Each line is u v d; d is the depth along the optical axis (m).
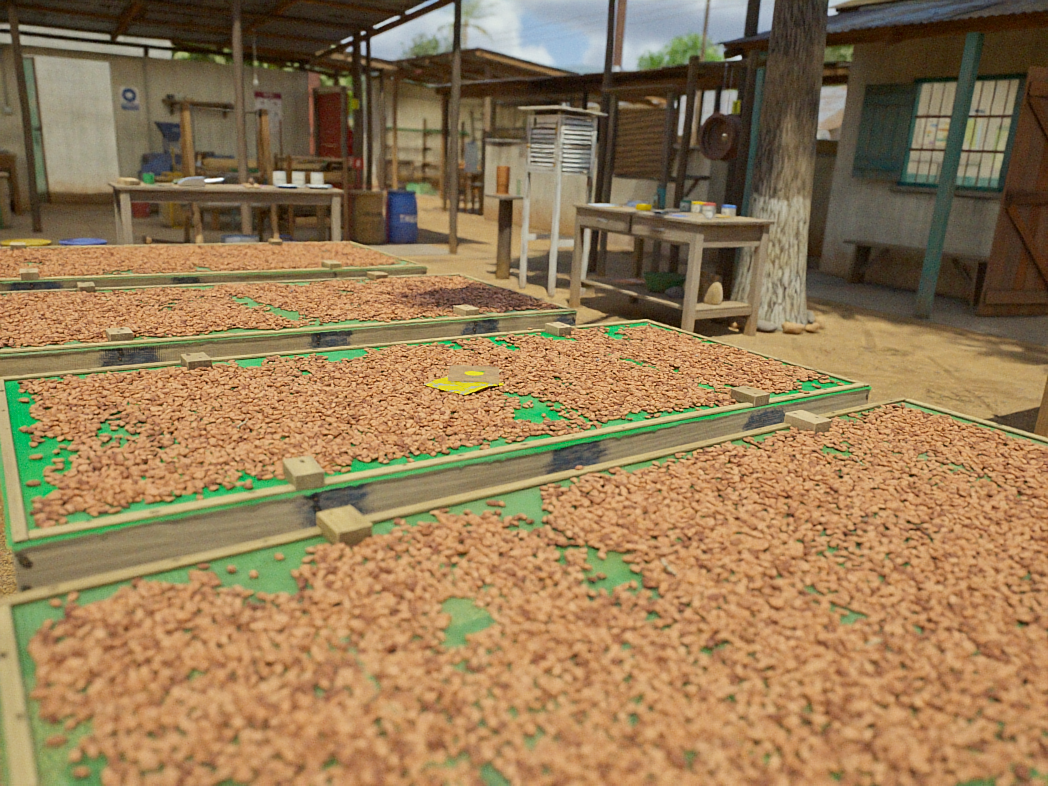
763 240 5.531
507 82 12.712
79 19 10.911
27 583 1.497
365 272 4.558
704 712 1.111
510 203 7.460
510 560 1.491
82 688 1.105
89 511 1.599
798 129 5.671
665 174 7.260
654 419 2.326
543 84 12.263
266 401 2.319
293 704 1.086
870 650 1.259
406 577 1.402
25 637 1.206
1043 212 6.857
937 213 6.521
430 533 1.567
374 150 22.122
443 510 1.687
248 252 4.931
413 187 20.352
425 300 3.911
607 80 7.903
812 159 5.783
